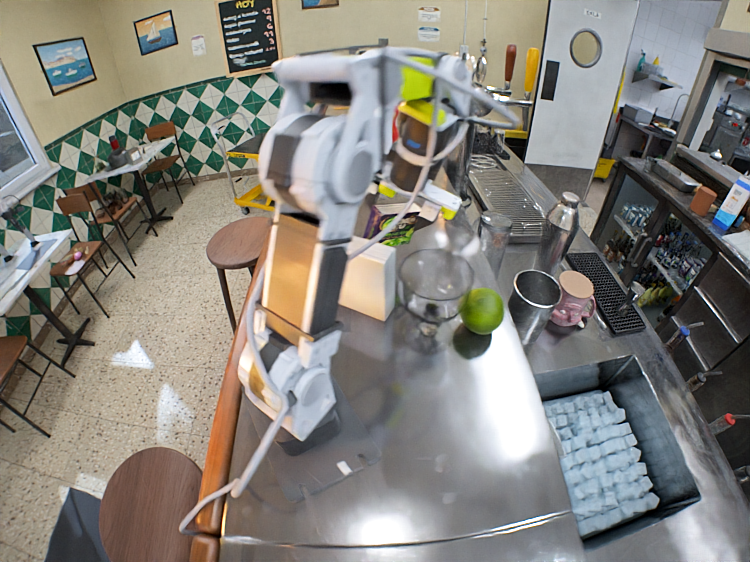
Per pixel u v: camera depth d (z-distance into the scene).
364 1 2.213
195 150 3.078
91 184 1.712
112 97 2.292
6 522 0.758
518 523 0.278
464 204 1.035
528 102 0.758
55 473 1.003
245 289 2.040
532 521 0.278
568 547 0.246
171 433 1.286
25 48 1.233
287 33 2.366
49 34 1.392
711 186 1.279
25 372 1.416
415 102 0.315
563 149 2.451
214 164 3.229
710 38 0.959
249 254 1.138
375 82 0.195
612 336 0.634
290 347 0.278
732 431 0.813
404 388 0.423
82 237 2.117
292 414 0.279
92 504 0.936
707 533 0.290
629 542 0.319
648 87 2.617
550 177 2.652
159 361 1.599
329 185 0.218
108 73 2.157
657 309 1.614
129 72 2.326
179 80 2.510
